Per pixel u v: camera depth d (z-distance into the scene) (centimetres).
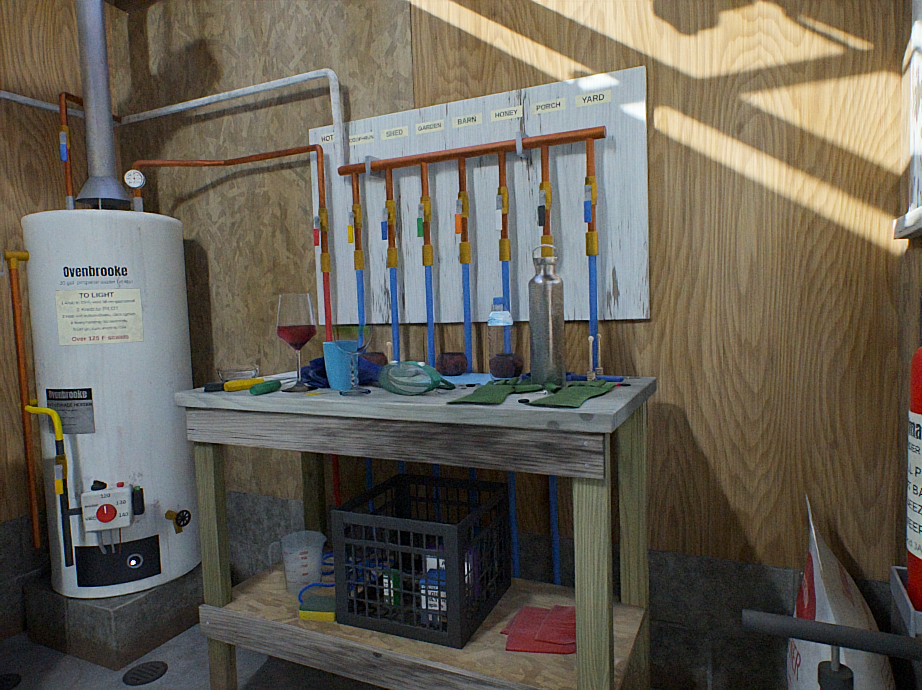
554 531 172.8
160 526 201.7
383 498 205.2
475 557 158.7
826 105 142.8
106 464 192.4
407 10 187.2
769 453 153.7
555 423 114.3
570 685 123.7
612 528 172.5
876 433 143.6
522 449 118.8
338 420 137.3
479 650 137.1
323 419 139.1
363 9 193.8
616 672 127.4
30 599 205.8
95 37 201.8
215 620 159.5
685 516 163.7
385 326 199.6
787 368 150.5
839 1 140.1
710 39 152.1
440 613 138.9
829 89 142.3
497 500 158.1
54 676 187.5
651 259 162.2
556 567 174.2
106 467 192.5
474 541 144.3
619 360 167.9
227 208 224.9
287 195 212.6
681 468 163.1
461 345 188.3
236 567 237.4
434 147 184.8
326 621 151.9
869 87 139.0
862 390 144.1
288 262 214.7
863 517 146.1
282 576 178.0
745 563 158.2
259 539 231.2
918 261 121.7
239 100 218.5
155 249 199.5
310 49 203.7
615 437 170.1
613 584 173.5
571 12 166.1
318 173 197.4
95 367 190.1
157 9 232.2
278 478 224.6
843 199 142.8
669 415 163.4
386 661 136.9
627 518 153.4
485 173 178.4
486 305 181.6
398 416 129.0
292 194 211.6
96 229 188.0
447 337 190.1
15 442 212.4
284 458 222.6
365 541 145.5
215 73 222.3
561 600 158.2
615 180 162.8
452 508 194.1
